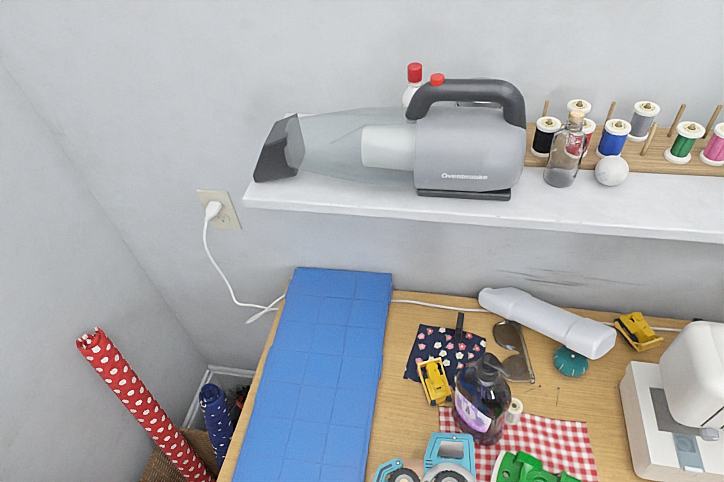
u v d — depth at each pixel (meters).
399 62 0.688
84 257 1.044
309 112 0.782
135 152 0.929
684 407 0.648
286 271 1.137
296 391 0.898
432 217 0.613
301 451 0.826
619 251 0.886
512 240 0.917
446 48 0.660
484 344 0.957
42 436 0.973
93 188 1.037
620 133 0.594
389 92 0.728
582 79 0.657
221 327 1.419
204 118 0.833
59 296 0.986
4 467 0.892
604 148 0.619
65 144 0.949
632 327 0.917
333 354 0.941
